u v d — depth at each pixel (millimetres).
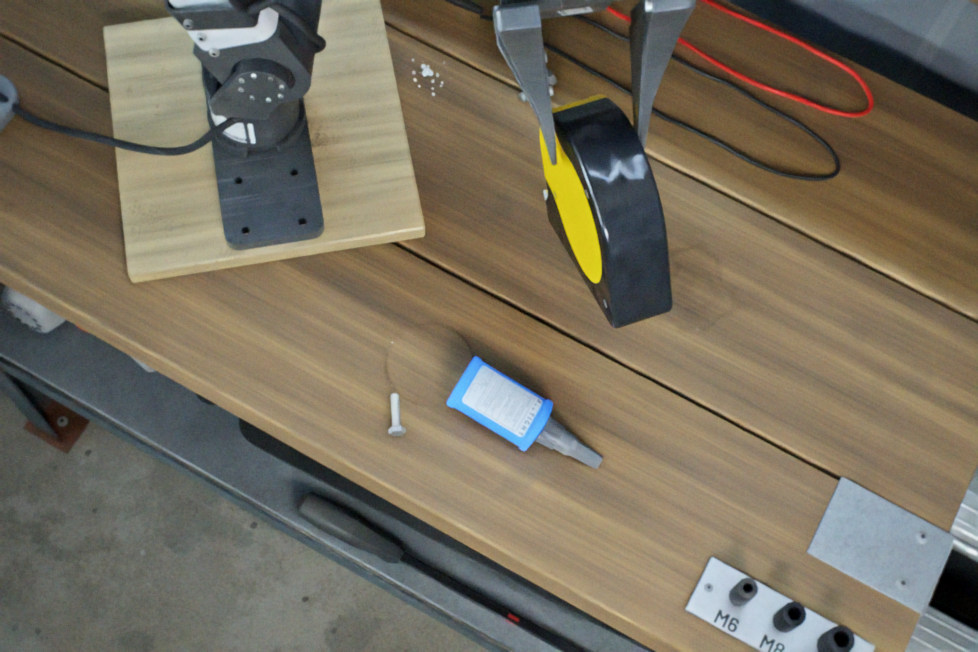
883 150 996
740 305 940
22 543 1641
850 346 933
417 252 943
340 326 916
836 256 960
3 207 935
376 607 1637
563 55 1008
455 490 876
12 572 1626
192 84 965
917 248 966
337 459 881
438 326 920
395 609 1637
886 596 866
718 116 999
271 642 1613
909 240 968
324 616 1629
